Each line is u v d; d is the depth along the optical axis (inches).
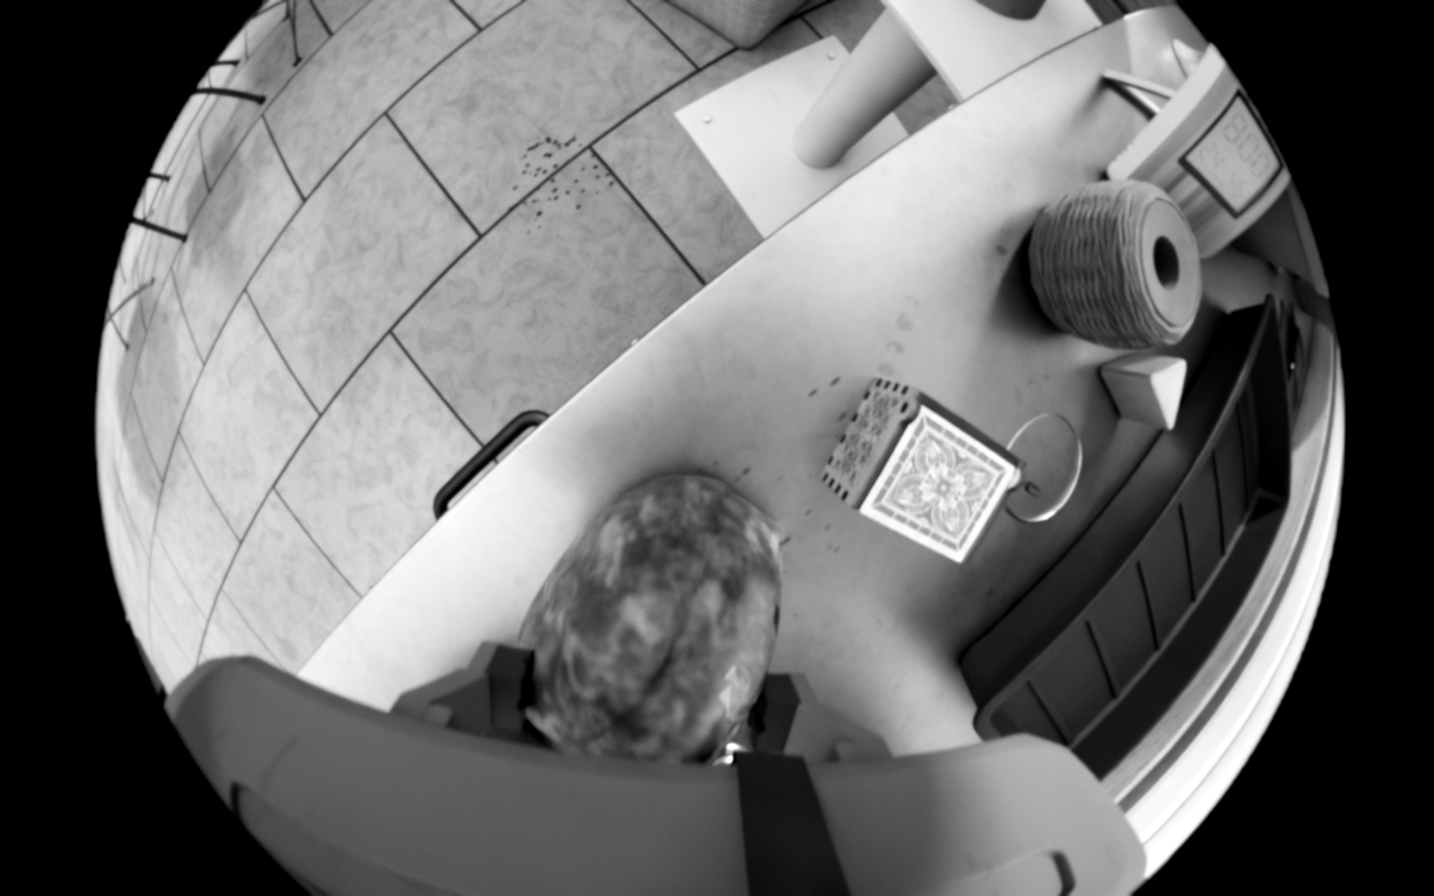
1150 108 7.37
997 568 9.33
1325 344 8.85
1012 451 8.81
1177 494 7.31
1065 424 8.86
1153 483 8.39
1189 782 7.21
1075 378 8.69
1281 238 5.68
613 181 37.80
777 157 38.33
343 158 33.76
